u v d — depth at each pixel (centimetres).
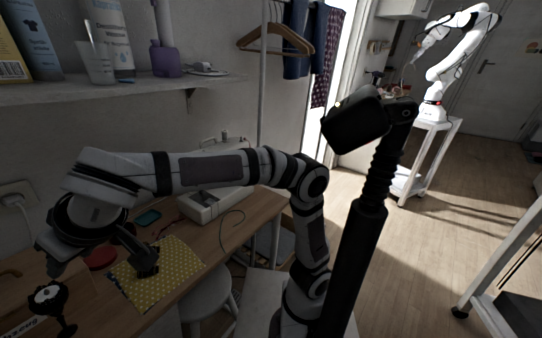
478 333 143.9
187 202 92.2
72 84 59.1
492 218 235.3
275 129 164.6
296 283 59.0
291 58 110.2
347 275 41.3
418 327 142.6
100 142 81.5
